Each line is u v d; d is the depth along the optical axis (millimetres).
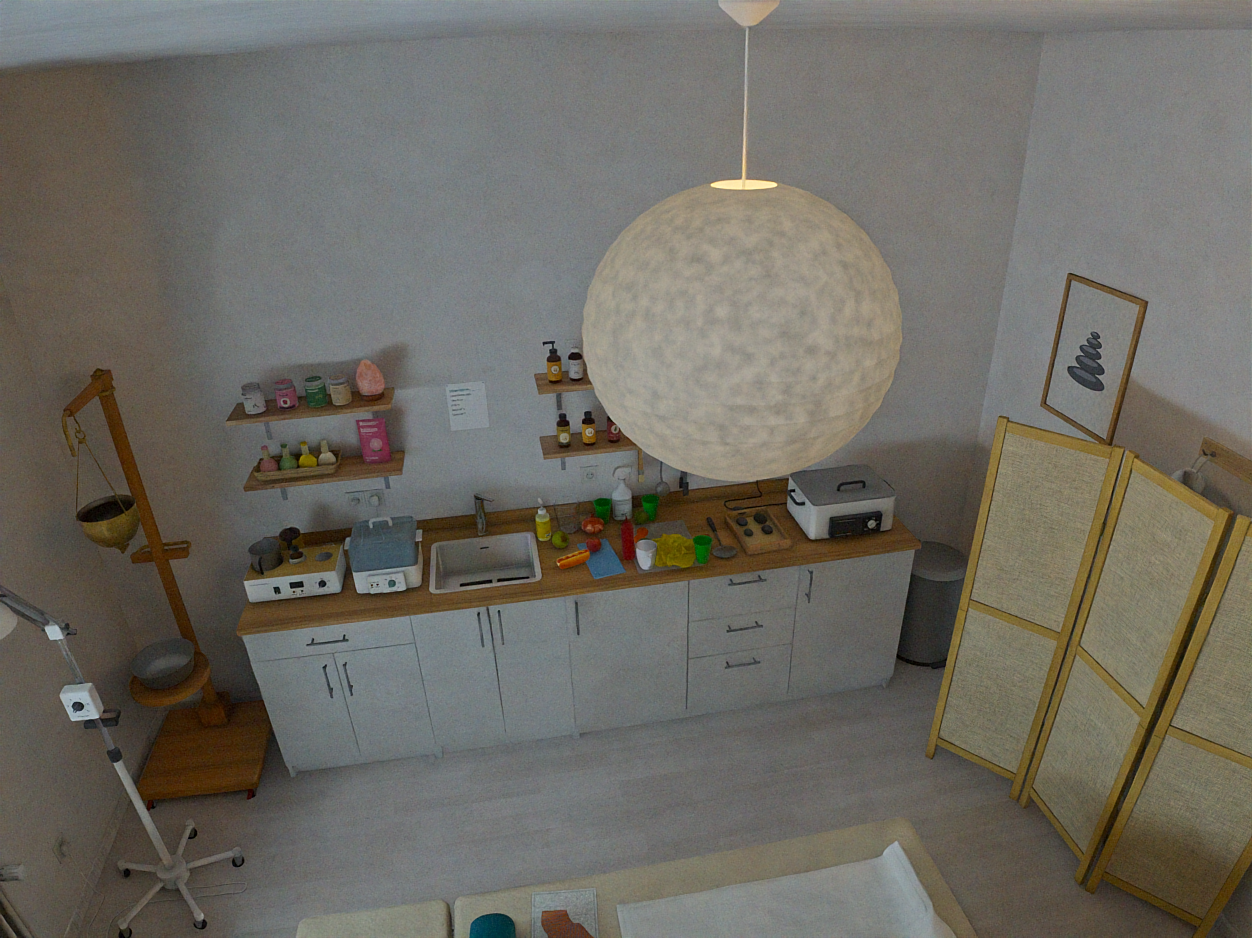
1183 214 2631
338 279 3140
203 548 3556
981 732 3306
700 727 3767
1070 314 3250
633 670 3572
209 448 3353
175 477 3382
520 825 3296
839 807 3322
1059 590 2855
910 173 3355
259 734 3619
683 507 3833
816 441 1238
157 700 3100
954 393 3895
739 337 1130
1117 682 2657
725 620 3535
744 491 3911
